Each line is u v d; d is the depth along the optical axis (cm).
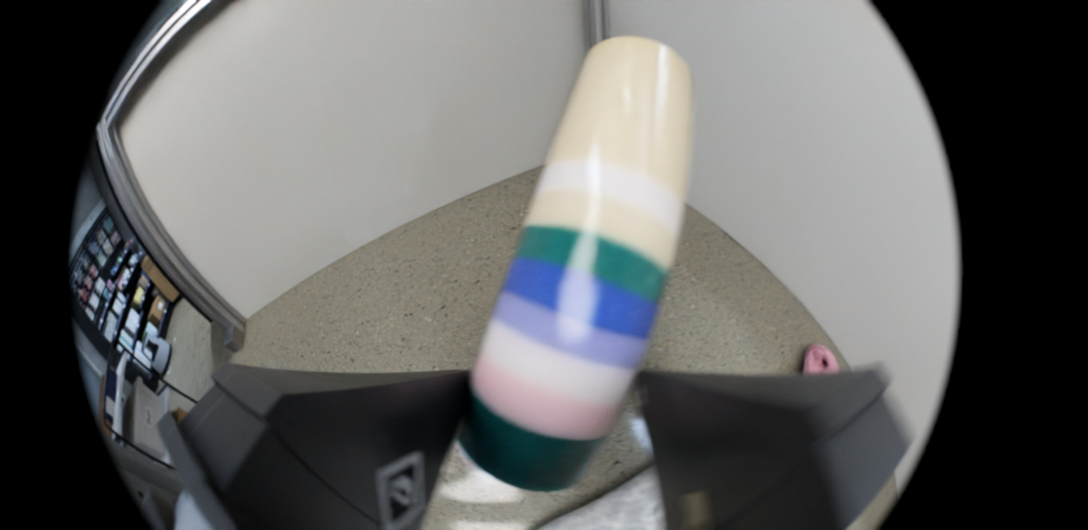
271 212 33.7
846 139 12.6
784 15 10.1
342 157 36.4
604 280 8.2
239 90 18.4
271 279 40.2
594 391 8.1
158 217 16.1
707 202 42.6
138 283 94.7
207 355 117.8
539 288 8.9
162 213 16.6
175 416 45.5
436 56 33.4
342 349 34.7
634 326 8.4
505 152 52.7
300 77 24.0
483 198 53.5
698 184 42.7
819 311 25.7
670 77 8.8
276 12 14.0
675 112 8.8
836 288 21.6
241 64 15.9
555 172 9.9
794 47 12.5
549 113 51.1
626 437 24.5
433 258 44.4
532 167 58.7
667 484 5.3
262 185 30.1
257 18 12.5
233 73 15.8
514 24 34.5
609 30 38.2
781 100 19.9
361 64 28.3
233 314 36.1
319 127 31.0
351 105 31.8
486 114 45.0
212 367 111.0
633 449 23.5
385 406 5.2
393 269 43.9
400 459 5.4
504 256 42.9
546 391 8.1
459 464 24.5
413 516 5.2
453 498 21.9
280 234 36.9
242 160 25.3
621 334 8.3
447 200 53.3
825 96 12.6
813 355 20.8
